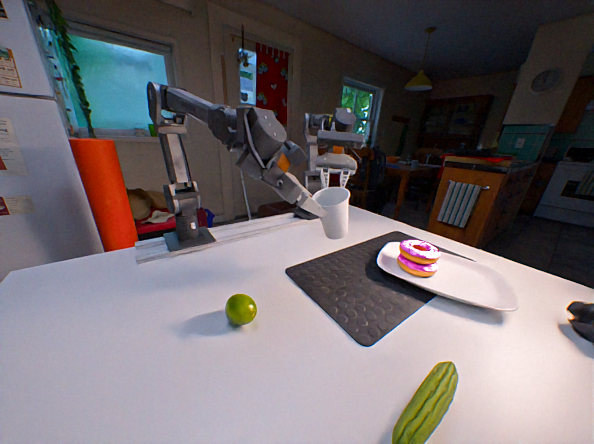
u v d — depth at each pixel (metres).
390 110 4.169
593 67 3.012
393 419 0.296
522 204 3.626
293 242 0.776
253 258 0.663
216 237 0.783
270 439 0.270
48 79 1.103
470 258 0.729
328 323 0.444
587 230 3.108
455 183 1.906
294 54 2.624
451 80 4.528
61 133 1.181
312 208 0.456
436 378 0.313
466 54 3.285
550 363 0.385
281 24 2.436
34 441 0.258
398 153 4.718
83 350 0.365
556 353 0.404
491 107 4.131
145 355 0.362
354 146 0.581
